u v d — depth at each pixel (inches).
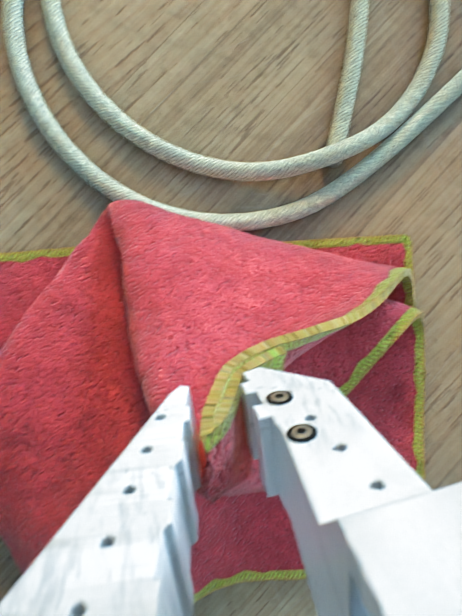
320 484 2.81
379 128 7.36
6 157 7.56
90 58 7.64
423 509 2.08
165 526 2.70
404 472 2.81
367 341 6.68
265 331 5.79
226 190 7.69
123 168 7.63
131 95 7.66
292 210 7.46
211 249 6.41
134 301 5.94
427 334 7.79
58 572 2.49
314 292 6.20
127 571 2.45
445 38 7.65
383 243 7.68
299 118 7.76
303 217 7.74
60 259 7.46
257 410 3.65
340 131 7.51
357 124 7.80
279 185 7.73
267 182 7.72
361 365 6.68
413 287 7.28
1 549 7.48
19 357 6.63
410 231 7.81
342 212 7.77
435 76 7.86
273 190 7.73
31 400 6.51
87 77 7.39
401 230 7.80
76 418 6.48
